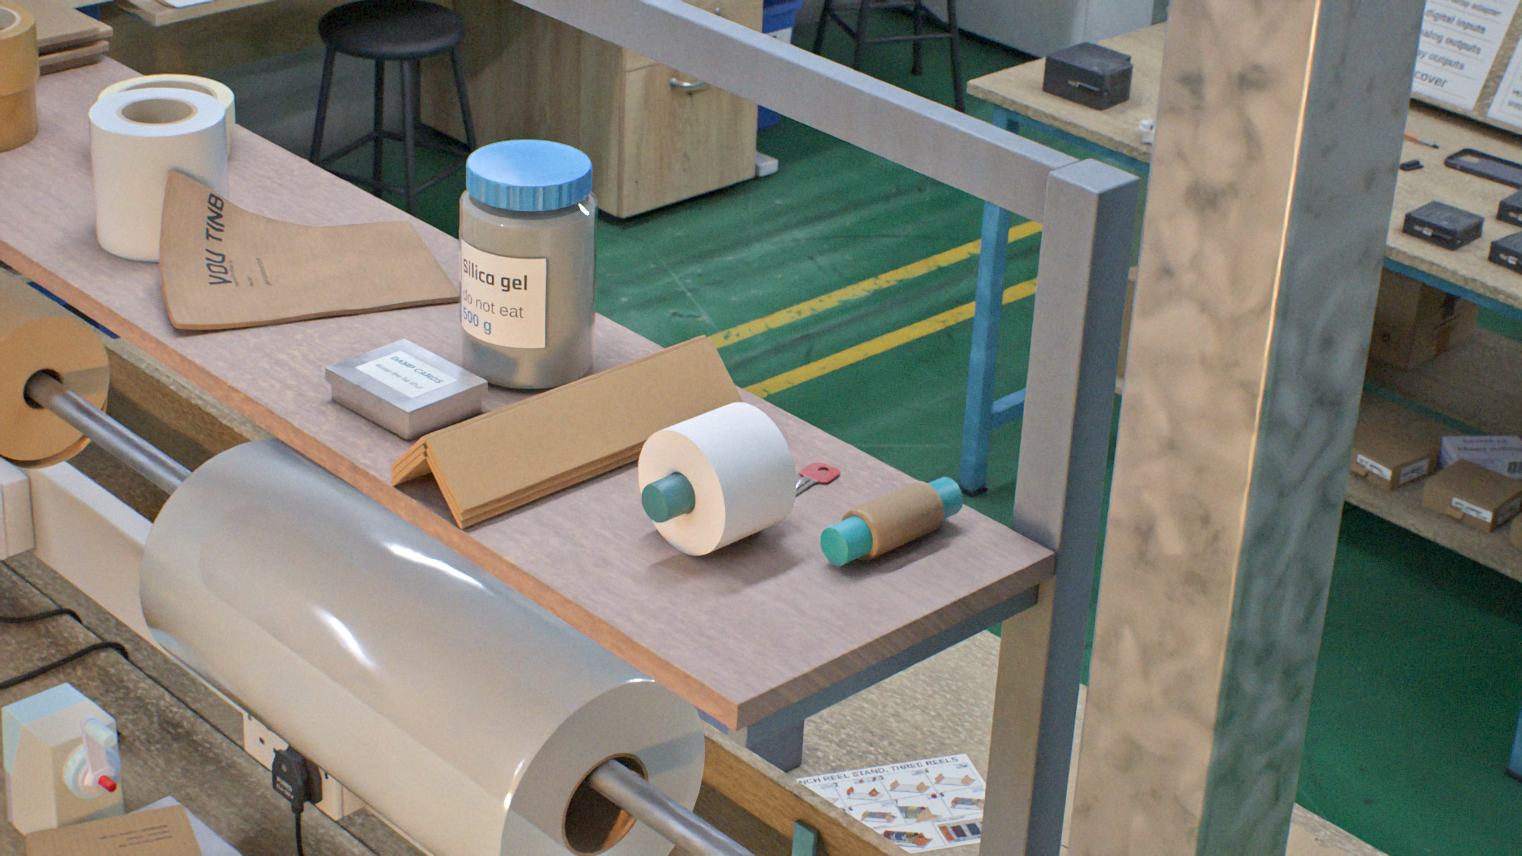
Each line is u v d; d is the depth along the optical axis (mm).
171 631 2123
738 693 1531
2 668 2793
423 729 1905
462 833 1880
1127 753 1604
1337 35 1367
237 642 2049
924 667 2997
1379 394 5515
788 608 1616
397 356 1836
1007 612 1701
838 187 6357
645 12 1854
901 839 2708
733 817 2435
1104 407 1671
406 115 5617
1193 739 1561
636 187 6041
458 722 1888
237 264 1988
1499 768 4323
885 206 6268
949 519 1723
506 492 1694
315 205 2121
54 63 2343
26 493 2776
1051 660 1735
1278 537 1513
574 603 1610
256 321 1919
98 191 2006
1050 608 1714
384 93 6449
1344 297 1467
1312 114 1379
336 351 1893
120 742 2686
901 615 1615
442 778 1888
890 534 1661
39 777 2479
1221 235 1439
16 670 2791
